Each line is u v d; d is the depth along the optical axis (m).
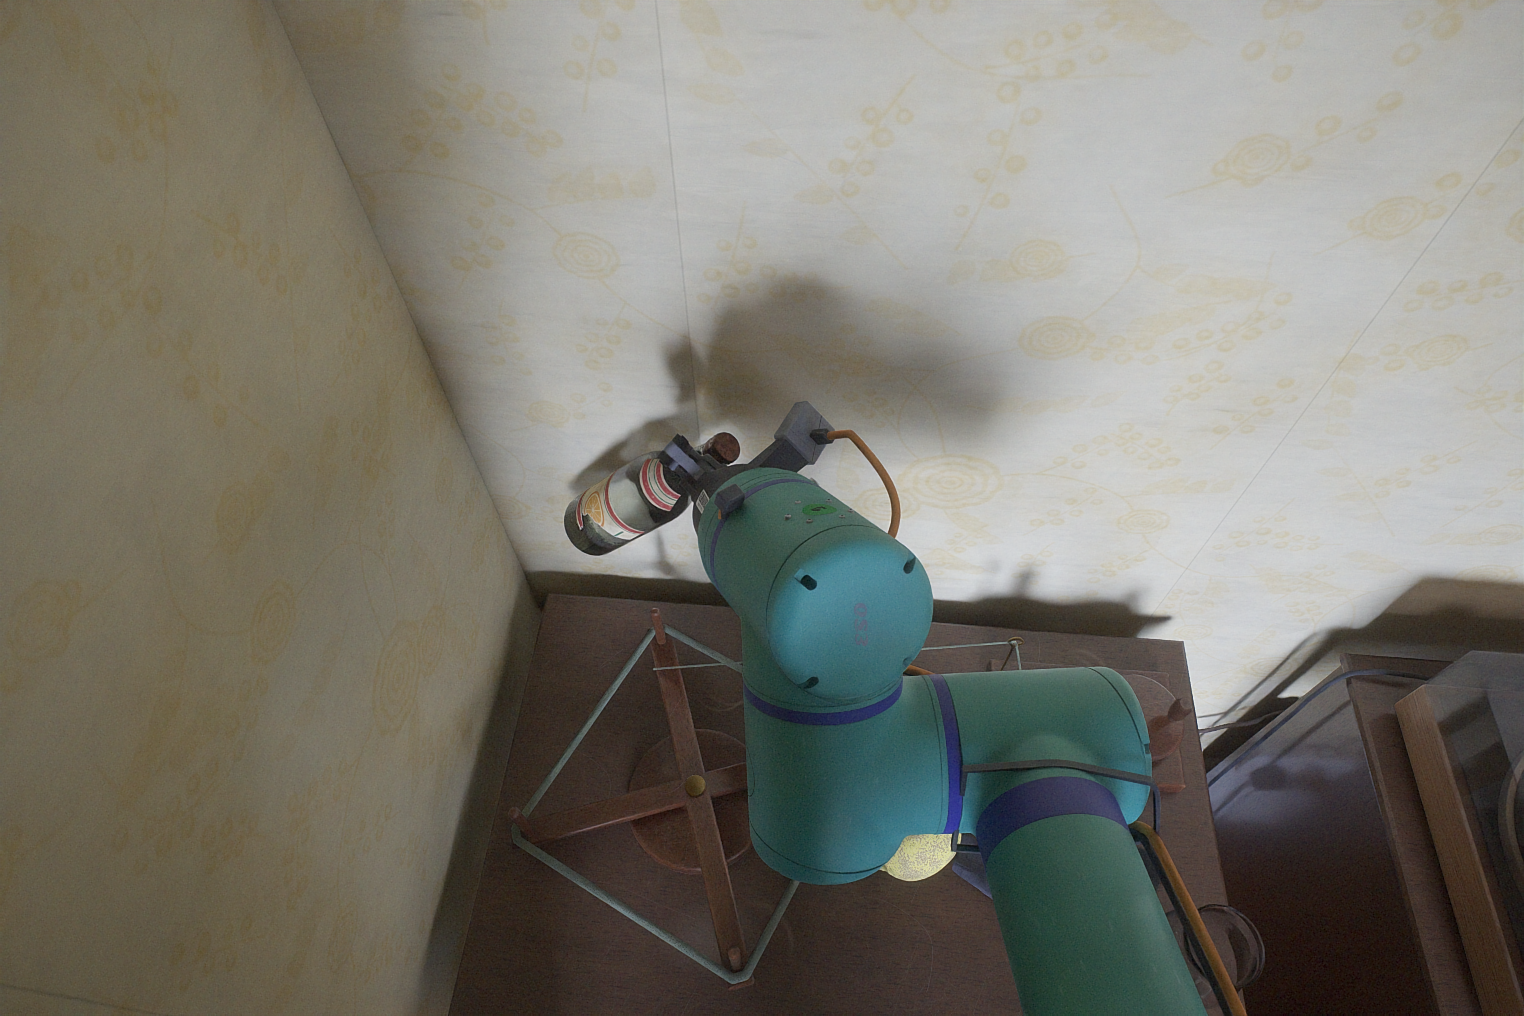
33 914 0.452
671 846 0.976
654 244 0.729
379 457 0.779
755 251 0.726
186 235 0.527
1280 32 0.553
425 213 0.723
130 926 0.520
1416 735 1.016
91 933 0.491
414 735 0.890
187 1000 0.575
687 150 0.656
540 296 0.787
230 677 0.596
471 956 0.937
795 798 0.575
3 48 0.404
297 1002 0.707
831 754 0.561
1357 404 0.810
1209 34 0.558
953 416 0.870
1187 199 0.654
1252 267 0.698
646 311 0.791
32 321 0.428
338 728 0.741
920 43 0.578
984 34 0.570
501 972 0.929
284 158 0.615
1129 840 0.530
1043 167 0.643
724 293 0.766
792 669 0.526
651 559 1.142
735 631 1.127
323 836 0.729
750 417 0.897
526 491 1.039
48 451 0.442
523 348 0.843
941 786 0.572
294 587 0.663
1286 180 0.635
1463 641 1.138
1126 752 0.574
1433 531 0.955
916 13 0.562
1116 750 0.574
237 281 0.575
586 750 1.049
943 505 0.992
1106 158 0.633
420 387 0.850
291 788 0.678
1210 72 0.577
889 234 0.701
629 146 0.657
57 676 0.457
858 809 0.574
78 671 0.470
